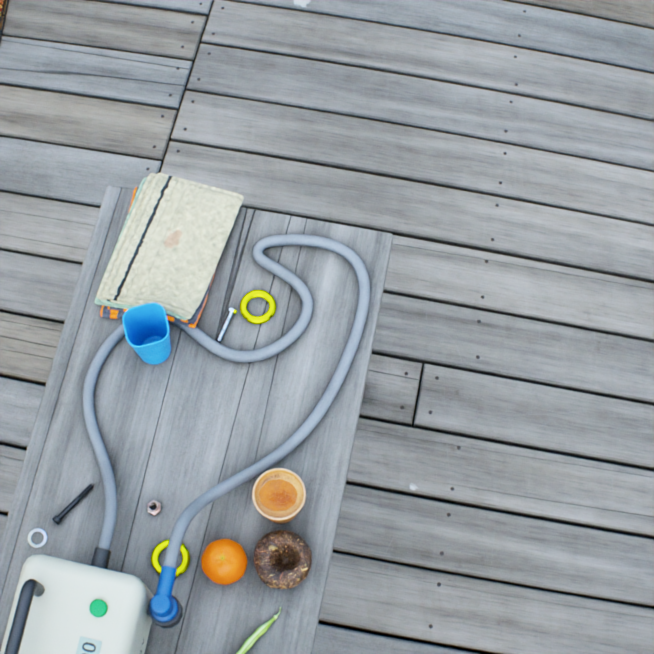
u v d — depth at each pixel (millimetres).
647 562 2163
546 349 2344
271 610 1521
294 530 1566
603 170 2518
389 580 2152
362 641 2105
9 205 2480
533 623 2117
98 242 1745
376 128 2559
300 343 1678
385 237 1748
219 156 2530
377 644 2103
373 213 2471
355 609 2130
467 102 2589
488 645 2101
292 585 1504
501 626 2115
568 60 2640
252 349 1674
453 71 2624
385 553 2174
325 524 1570
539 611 2126
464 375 2320
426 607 2131
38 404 2293
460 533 2190
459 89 2603
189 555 1550
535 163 2524
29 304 2383
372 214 2470
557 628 2113
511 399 2299
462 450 2257
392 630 2114
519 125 2564
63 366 1663
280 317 1695
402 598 2138
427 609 2129
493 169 2517
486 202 2483
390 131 2556
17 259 2426
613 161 2531
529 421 2280
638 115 2583
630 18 2697
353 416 1633
